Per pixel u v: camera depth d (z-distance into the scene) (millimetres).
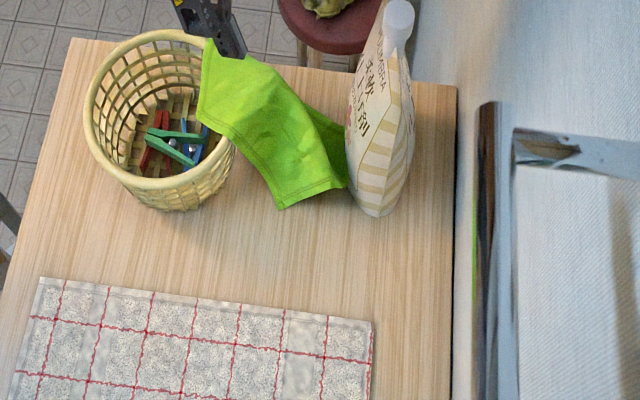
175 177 642
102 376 657
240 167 745
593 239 335
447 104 777
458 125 768
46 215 721
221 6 478
